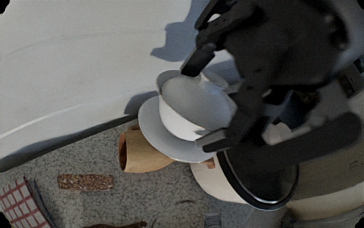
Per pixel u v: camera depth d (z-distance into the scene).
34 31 0.073
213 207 0.316
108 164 0.280
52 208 0.172
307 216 1.149
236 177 0.207
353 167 0.838
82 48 0.133
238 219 0.318
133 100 0.315
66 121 0.224
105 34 0.138
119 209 0.238
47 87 0.139
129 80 0.243
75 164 0.247
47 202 0.173
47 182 0.196
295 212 1.308
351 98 1.072
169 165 0.337
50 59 0.113
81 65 0.152
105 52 0.160
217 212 0.312
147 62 0.228
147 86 0.301
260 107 0.062
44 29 0.081
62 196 0.198
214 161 0.243
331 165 1.265
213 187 0.268
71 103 0.197
